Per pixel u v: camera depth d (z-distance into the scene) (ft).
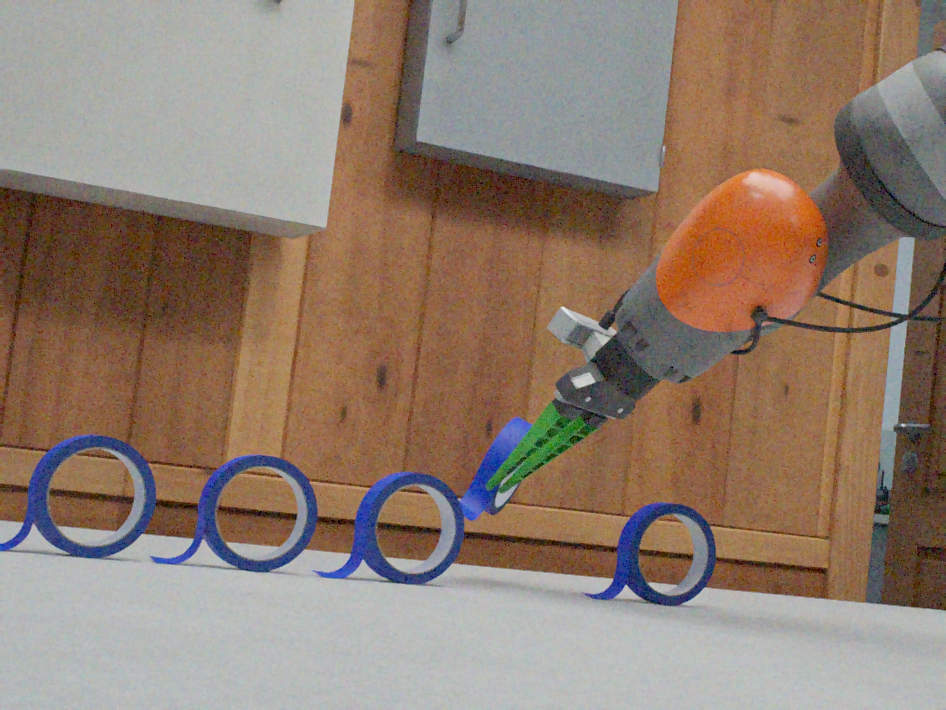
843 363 7.675
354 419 6.601
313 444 6.522
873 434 7.673
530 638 3.257
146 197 5.810
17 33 5.606
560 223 7.041
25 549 4.131
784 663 3.360
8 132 5.583
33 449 6.055
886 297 7.732
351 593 3.916
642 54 6.926
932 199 4.175
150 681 2.033
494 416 6.875
